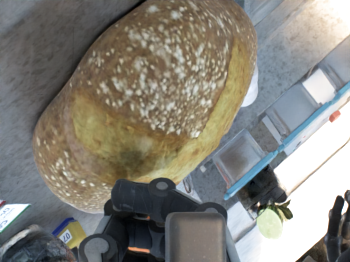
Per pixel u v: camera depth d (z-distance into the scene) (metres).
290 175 1.038
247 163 0.585
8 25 0.251
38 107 0.335
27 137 0.358
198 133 0.334
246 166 0.584
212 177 0.905
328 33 0.588
